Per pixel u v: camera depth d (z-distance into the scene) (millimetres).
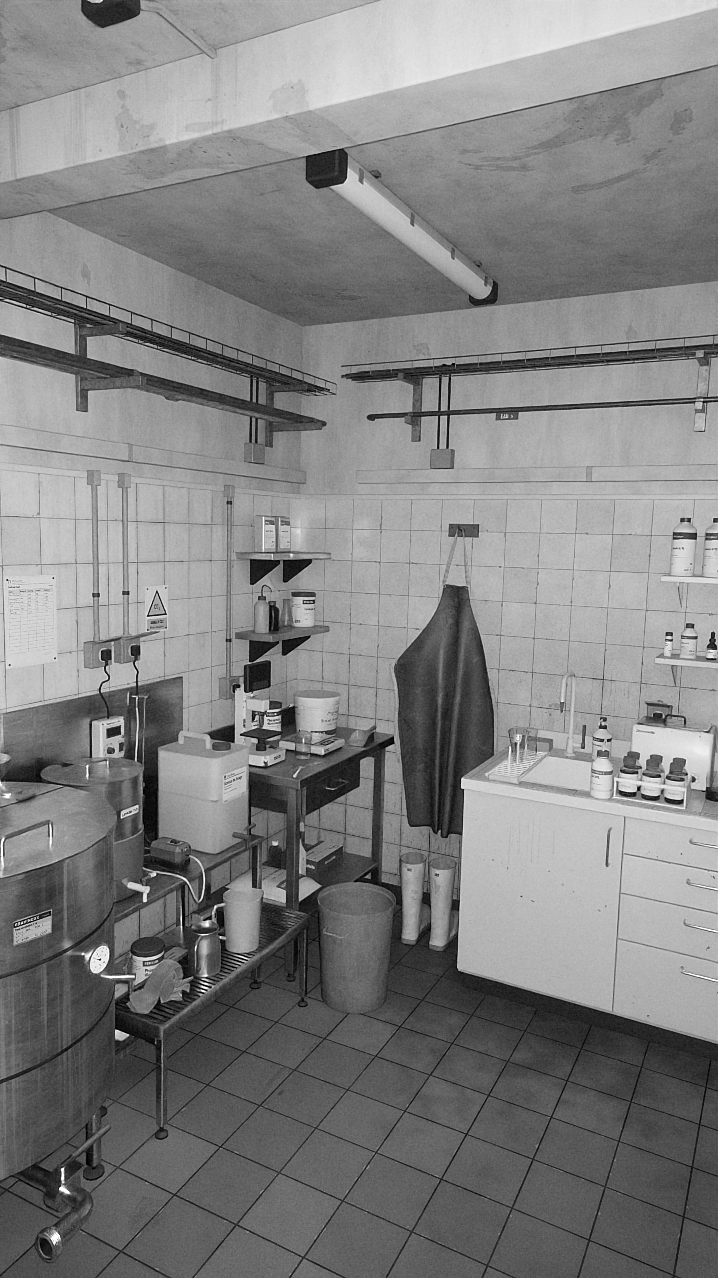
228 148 1873
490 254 3000
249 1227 2238
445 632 3839
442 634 3841
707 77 1849
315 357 4090
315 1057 2955
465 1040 3077
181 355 3342
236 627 3810
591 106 1976
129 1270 2105
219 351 3551
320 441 4123
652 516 3443
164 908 3523
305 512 4198
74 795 2368
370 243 2917
